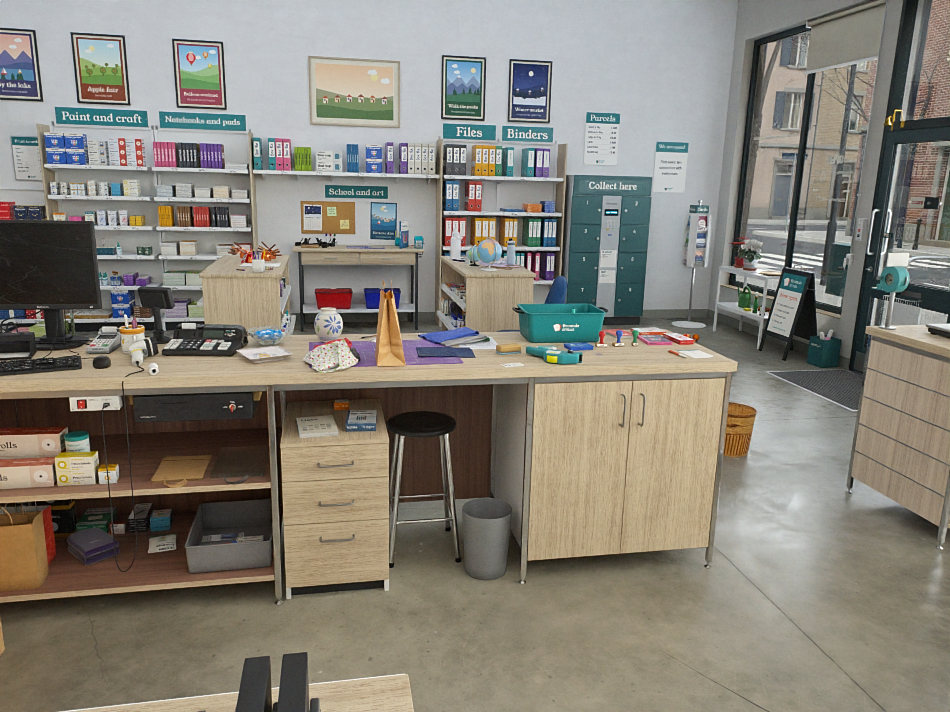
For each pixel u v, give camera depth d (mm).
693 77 8748
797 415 5514
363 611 2891
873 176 6561
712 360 3077
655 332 3561
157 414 2658
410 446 3562
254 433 3326
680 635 2791
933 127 5916
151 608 2879
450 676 2528
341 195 8265
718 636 2791
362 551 2957
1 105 7438
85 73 7507
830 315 7141
